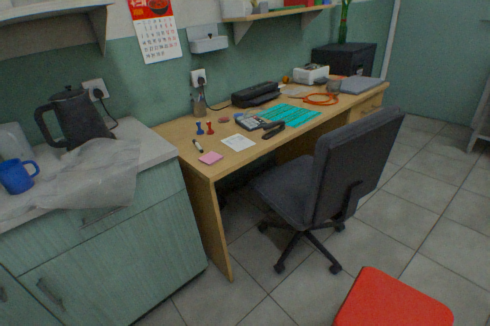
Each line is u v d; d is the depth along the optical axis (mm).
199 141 1150
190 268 1240
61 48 993
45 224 732
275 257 1435
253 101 1442
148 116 1328
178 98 1399
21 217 667
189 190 1195
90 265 879
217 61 1468
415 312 718
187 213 1082
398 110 912
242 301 1243
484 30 2047
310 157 1468
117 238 907
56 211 738
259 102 1427
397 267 1308
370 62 1936
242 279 1342
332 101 1406
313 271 1339
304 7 1470
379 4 2347
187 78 1388
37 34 928
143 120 1319
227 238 1590
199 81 1383
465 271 1242
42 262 767
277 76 1838
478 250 1330
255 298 1249
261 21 1560
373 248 1420
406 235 1470
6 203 715
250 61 1624
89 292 918
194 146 1112
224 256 1205
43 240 745
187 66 1361
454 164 1990
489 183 1759
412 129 2547
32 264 750
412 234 1472
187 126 1317
